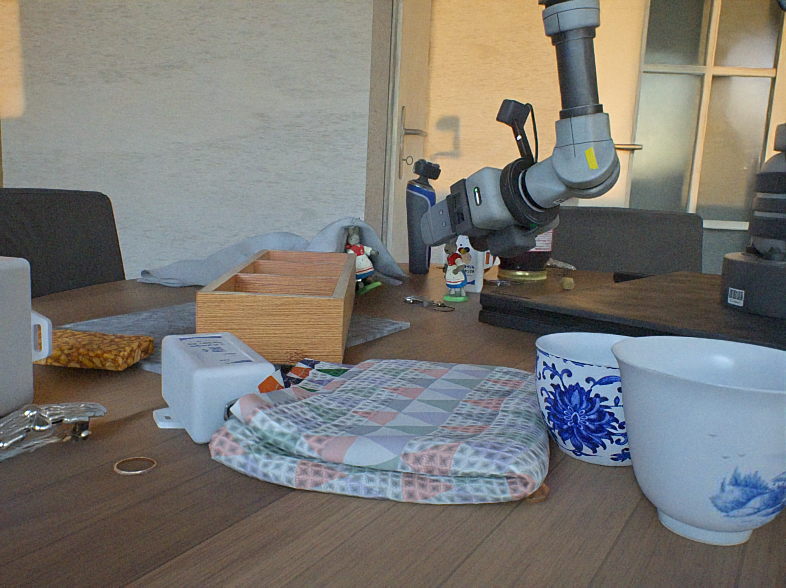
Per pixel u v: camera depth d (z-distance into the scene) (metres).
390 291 0.927
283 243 1.073
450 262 0.868
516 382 0.468
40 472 0.350
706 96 2.768
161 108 2.194
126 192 2.255
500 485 0.325
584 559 0.294
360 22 2.048
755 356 0.348
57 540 0.290
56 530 0.297
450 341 0.665
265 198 2.175
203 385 0.385
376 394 0.427
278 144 2.143
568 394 0.377
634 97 2.769
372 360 0.514
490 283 1.006
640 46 2.740
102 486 0.338
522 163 0.709
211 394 0.388
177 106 2.184
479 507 0.335
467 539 0.305
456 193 0.729
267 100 2.130
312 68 2.092
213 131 2.174
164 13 2.149
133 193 2.251
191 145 2.194
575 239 1.421
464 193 0.718
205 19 2.129
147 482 0.345
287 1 2.077
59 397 0.460
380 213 2.351
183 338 0.453
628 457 0.381
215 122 2.169
